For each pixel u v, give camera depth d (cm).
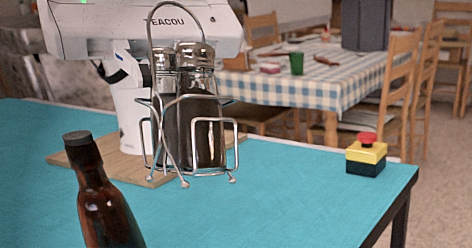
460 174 281.6
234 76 199.2
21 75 171.8
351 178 86.7
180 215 73.9
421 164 296.3
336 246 65.5
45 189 83.0
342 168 91.0
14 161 95.2
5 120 121.2
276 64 216.1
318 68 206.9
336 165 92.4
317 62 220.2
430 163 297.8
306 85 185.7
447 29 370.9
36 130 113.6
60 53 40.8
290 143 105.1
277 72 197.5
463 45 363.9
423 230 221.7
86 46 41.2
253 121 234.6
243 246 65.6
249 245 65.8
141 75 41.7
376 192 81.2
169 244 66.2
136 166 88.4
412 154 265.5
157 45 45.4
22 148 102.1
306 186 83.6
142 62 85.9
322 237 67.7
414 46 206.0
